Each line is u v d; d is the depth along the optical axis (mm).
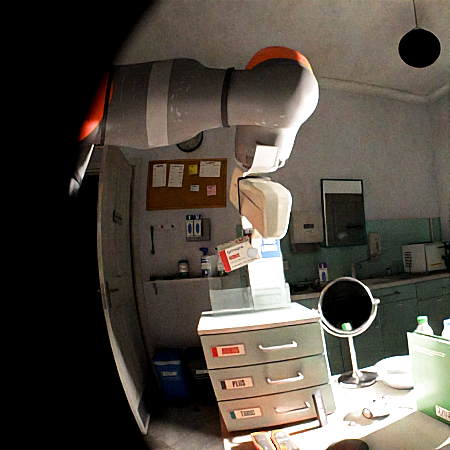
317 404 627
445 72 3311
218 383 533
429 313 2998
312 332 691
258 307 767
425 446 542
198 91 312
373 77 3274
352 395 816
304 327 681
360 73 3144
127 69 233
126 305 1564
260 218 453
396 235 3544
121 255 1587
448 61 3068
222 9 1602
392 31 2447
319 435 583
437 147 3917
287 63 376
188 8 1412
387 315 2733
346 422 654
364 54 2776
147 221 2002
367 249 3318
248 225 535
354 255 3223
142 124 275
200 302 2254
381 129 3573
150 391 1568
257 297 771
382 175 3525
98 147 1601
